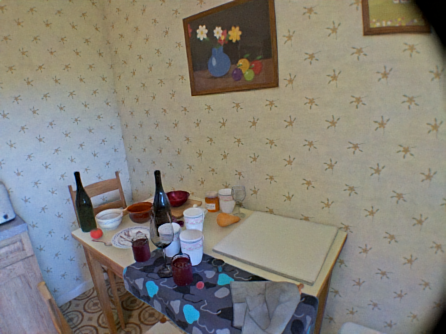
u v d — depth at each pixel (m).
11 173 1.448
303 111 1.038
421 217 0.833
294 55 0.995
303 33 0.945
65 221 1.742
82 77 1.691
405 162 0.832
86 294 1.880
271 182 1.232
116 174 1.784
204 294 0.769
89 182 1.840
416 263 0.875
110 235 1.194
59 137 1.637
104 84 1.820
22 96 1.433
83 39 1.650
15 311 1.170
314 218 1.132
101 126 1.850
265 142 1.195
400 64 0.758
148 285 0.837
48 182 1.622
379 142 0.876
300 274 0.780
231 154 1.344
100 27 1.724
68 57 1.598
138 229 1.193
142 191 2.018
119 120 1.955
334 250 0.904
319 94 0.975
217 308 0.709
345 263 1.083
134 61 1.656
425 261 0.849
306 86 1.000
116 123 1.939
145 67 1.601
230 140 1.324
